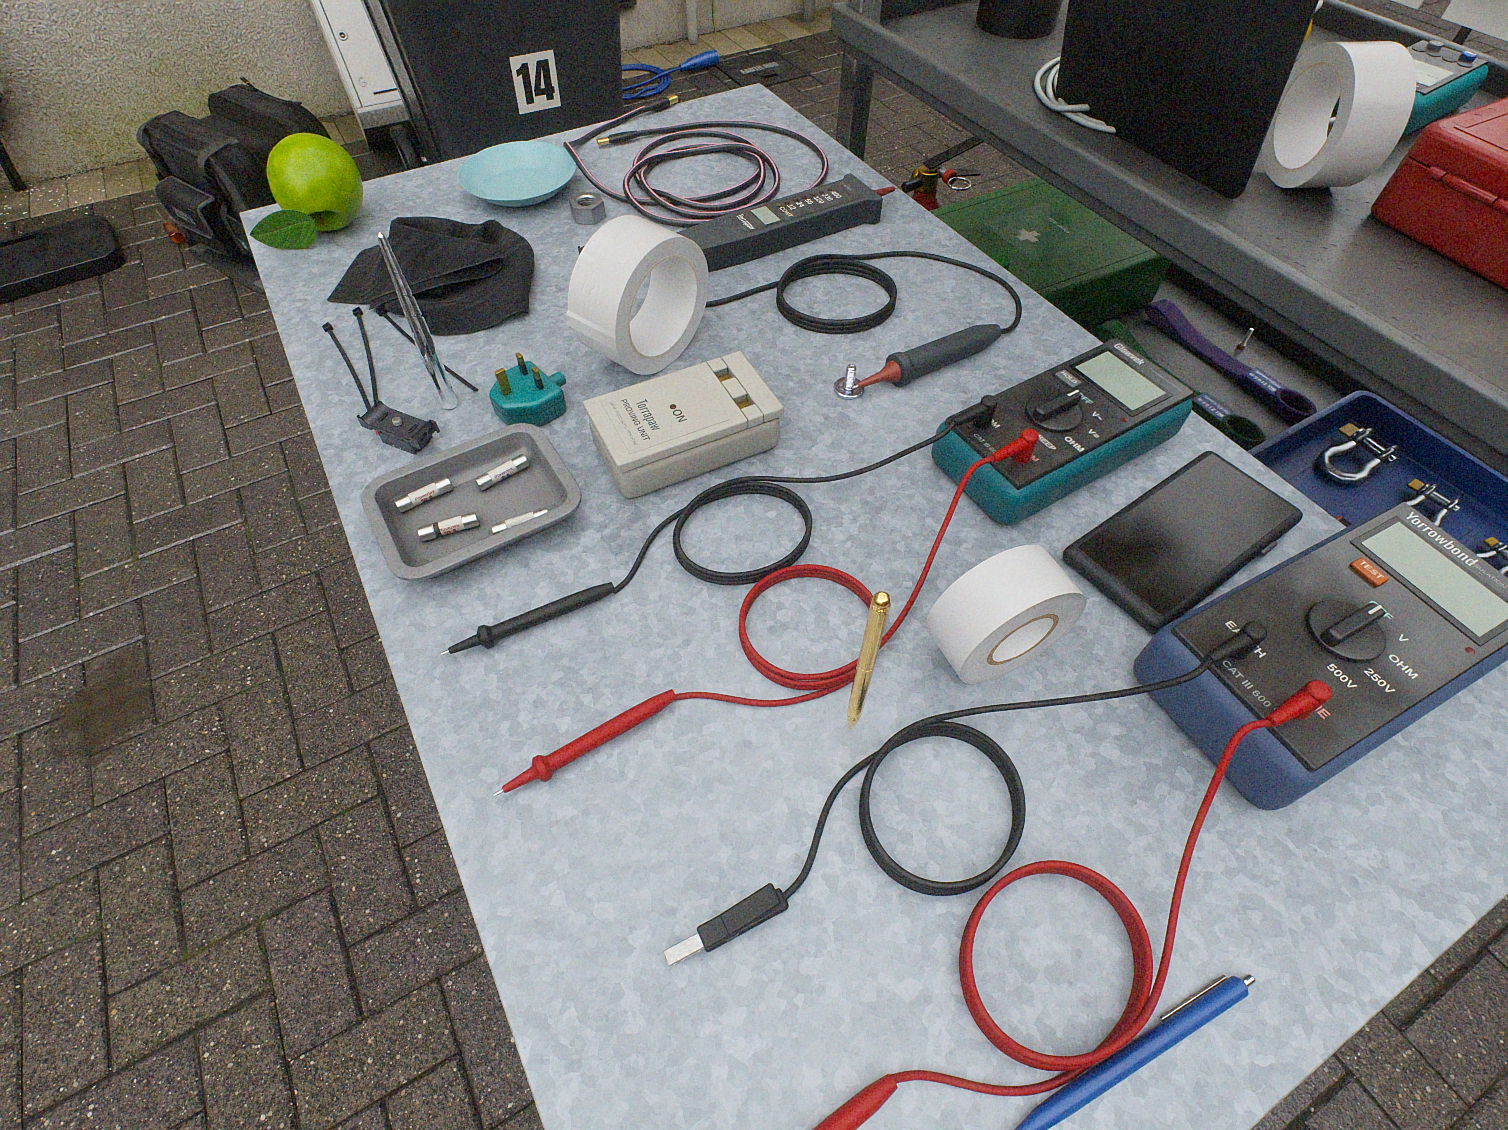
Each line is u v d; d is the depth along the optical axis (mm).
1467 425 510
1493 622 423
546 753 437
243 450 1692
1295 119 691
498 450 562
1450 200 606
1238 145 646
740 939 380
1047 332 664
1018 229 1123
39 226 2221
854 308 683
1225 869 401
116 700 1333
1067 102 779
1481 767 433
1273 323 600
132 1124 984
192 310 1993
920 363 610
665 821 415
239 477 1644
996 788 426
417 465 540
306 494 1617
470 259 674
